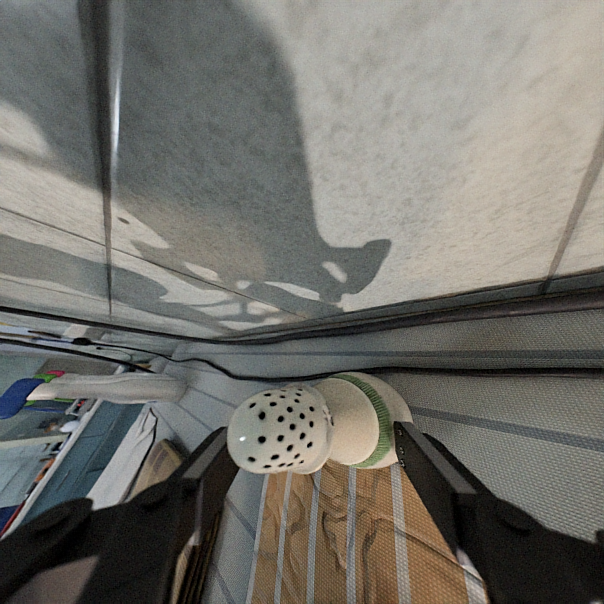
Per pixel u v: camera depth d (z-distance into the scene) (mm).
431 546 90
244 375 283
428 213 74
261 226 89
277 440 56
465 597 78
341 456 75
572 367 90
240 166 63
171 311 265
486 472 91
